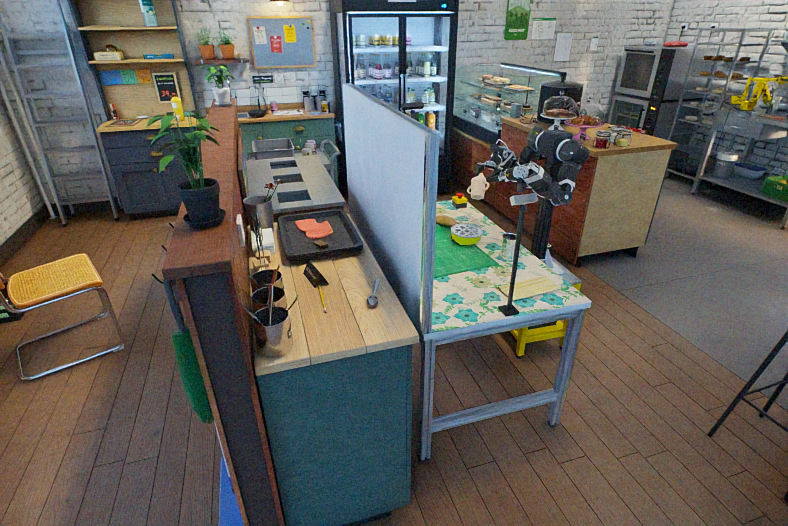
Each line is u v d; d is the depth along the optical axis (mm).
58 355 2625
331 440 1432
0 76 3899
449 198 4882
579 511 1775
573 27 5245
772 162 4702
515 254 1616
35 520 1757
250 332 1322
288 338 1246
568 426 2144
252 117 4306
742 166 4745
